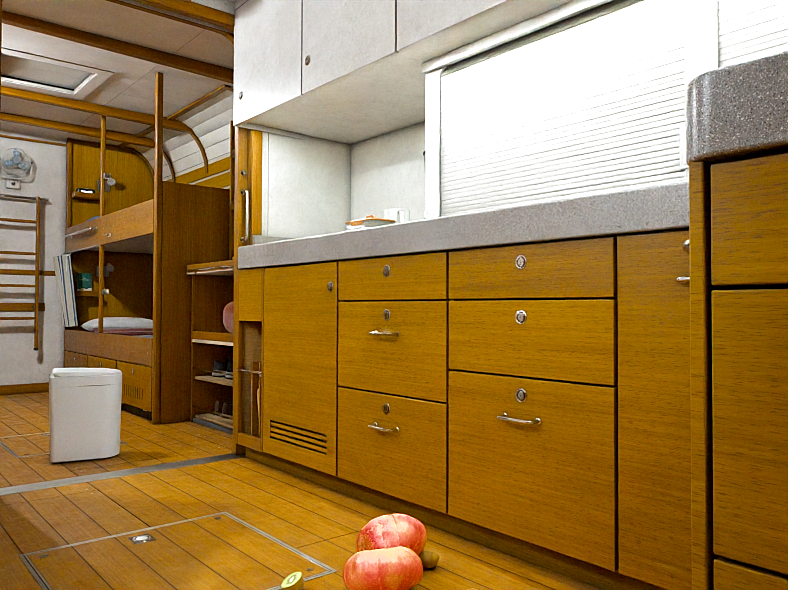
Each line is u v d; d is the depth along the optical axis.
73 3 3.003
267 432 2.742
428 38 2.004
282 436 2.652
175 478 2.617
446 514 2.003
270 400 2.727
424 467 2.008
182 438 3.417
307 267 2.528
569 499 1.610
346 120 2.964
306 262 2.512
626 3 1.712
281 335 2.668
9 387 5.104
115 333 4.790
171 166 5.481
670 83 1.616
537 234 1.678
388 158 3.164
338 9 2.354
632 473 1.484
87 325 5.212
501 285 1.786
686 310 1.396
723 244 0.744
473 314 1.863
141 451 3.106
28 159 5.218
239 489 2.462
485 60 2.084
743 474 0.724
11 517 2.127
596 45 1.777
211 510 2.206
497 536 1.848
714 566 0.746
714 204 0.753
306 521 2.095
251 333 3.006
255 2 2.830
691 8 1.569
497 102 2.042
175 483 2.543
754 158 0.721
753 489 0.716
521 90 1.970
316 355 2.471
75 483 2.533
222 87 4.105
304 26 2.526
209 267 3.548
